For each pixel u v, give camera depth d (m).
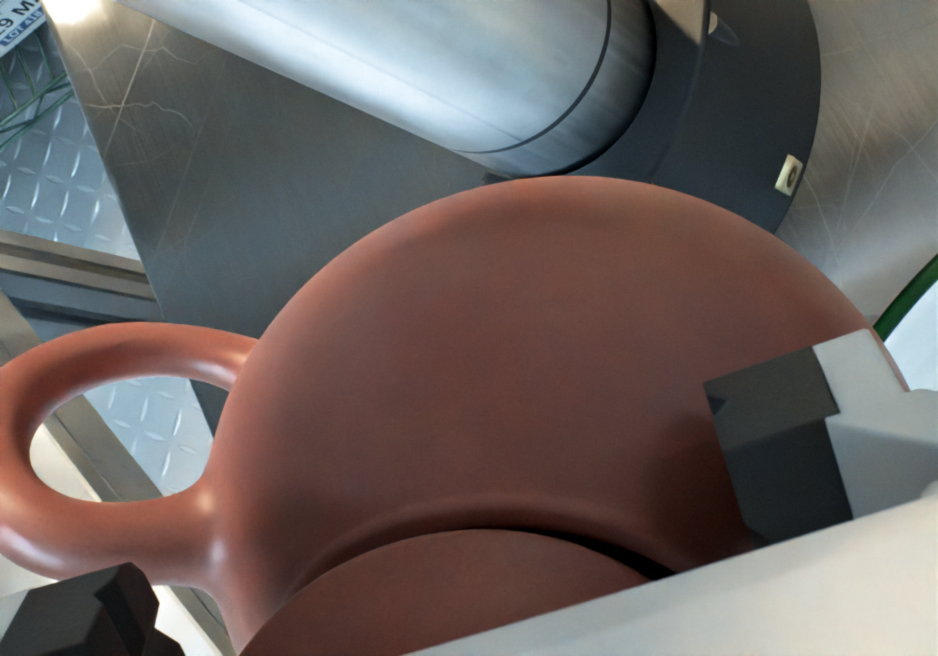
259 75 0.500
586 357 0.144
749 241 0.158
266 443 0.156
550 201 0.157
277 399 0.156
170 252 0.507
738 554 0.141
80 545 0.158
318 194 0.486
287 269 0.487
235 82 0.503
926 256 0.407
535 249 0.150
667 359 0.144
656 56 0.363
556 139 0.349
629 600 0.088
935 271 0.387
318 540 0.148
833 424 0.119
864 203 0.415
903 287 0.409
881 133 0.415
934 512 0.085
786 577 0.083
